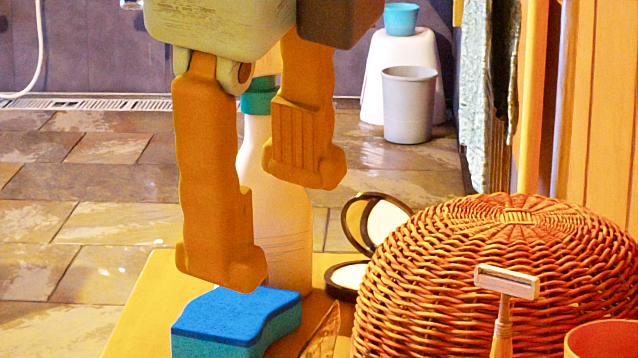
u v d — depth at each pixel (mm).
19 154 4138
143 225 3502
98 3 4793
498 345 746
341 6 435
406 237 911
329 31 444
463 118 2016
